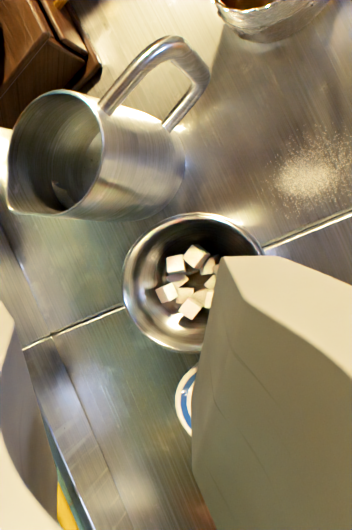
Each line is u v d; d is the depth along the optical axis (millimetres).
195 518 422
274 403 60
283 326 53
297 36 241
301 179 266
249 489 75
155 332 346
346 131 240
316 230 269
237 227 263
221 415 81
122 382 439
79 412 486
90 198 238
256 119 273
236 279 69
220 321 80
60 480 454
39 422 92
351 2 218
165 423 414
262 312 57
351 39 224
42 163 304
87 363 467
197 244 313
